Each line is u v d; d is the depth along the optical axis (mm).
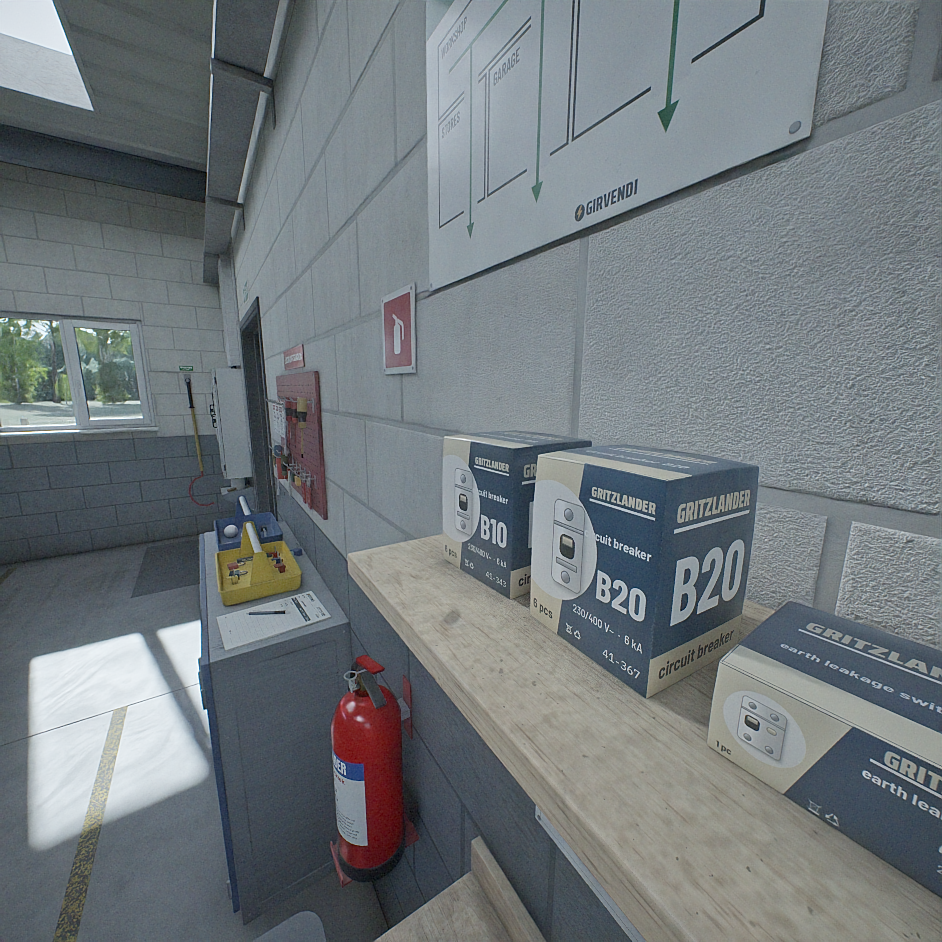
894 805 129
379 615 1058
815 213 256
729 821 145
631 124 348
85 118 2951
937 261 217
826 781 143
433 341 679
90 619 2987
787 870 131
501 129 484
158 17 2165
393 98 717
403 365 772
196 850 1502
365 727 820
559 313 442
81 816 1619
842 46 239
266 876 1307
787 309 273
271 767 1258
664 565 190
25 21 2517
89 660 2540
